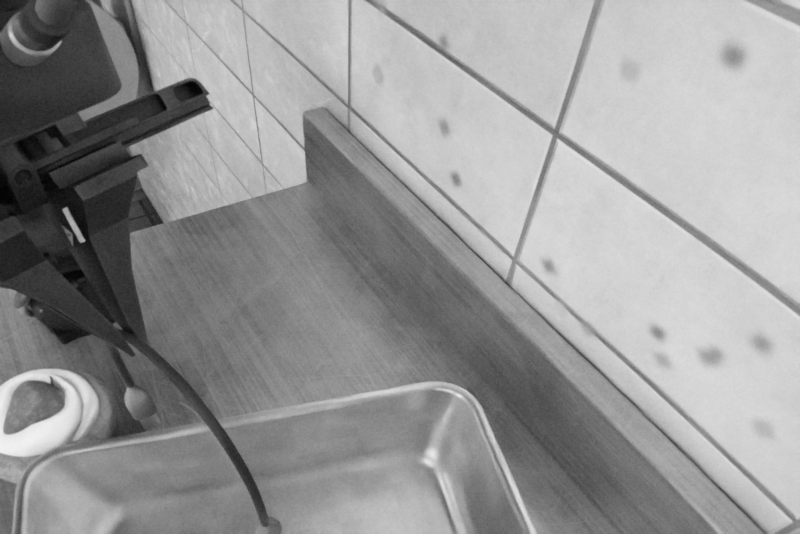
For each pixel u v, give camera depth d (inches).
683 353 11.89
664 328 12.04
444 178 16.53
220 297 18.97
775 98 8.46
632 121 10.71
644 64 10.04
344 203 20.80
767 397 10.60
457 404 13.90
